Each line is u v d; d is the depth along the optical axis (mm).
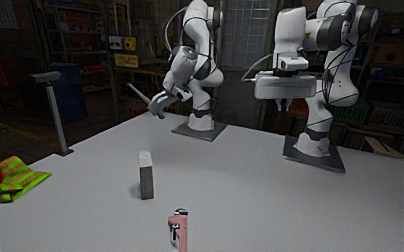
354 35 925
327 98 1019
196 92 1286
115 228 673
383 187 932
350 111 2881
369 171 1046
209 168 1008
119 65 2265
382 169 1069
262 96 708
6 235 633
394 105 2700
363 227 721
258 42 1696
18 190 802
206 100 1311
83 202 770
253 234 675
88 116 3642
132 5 5820
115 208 750
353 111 2735
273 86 699
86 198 789
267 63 1657
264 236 670
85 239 633
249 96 1878
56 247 605
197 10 961
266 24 1629
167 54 5228
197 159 1078
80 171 941
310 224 723
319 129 1081
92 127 3225
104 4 2097
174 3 5312
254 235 672
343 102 982
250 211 766
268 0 1569
